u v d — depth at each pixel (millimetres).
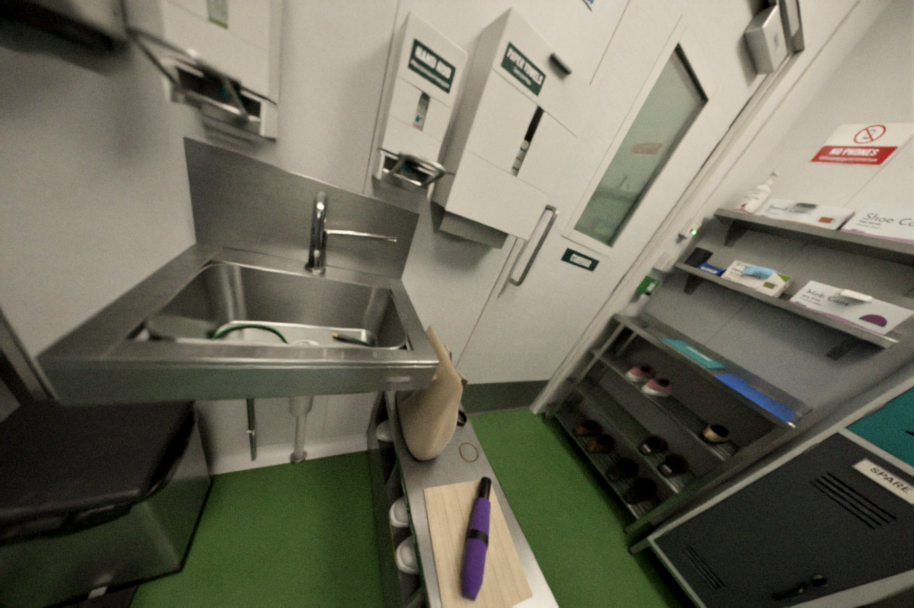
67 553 452
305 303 579
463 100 535
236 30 330
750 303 1115
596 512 1246
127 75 365
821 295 876
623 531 1207
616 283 1311
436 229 702
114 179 417
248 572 679
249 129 444
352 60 450
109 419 506
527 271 920
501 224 641
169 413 557
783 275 959
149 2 338
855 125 915
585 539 1108
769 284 988
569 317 1318
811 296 895
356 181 562
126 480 442
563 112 539
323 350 377
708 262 1256
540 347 1374
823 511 700
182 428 566
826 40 857
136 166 419
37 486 396
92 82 356
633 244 1178
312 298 580
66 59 337
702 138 965
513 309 1105
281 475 902
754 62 846
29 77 334
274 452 940
